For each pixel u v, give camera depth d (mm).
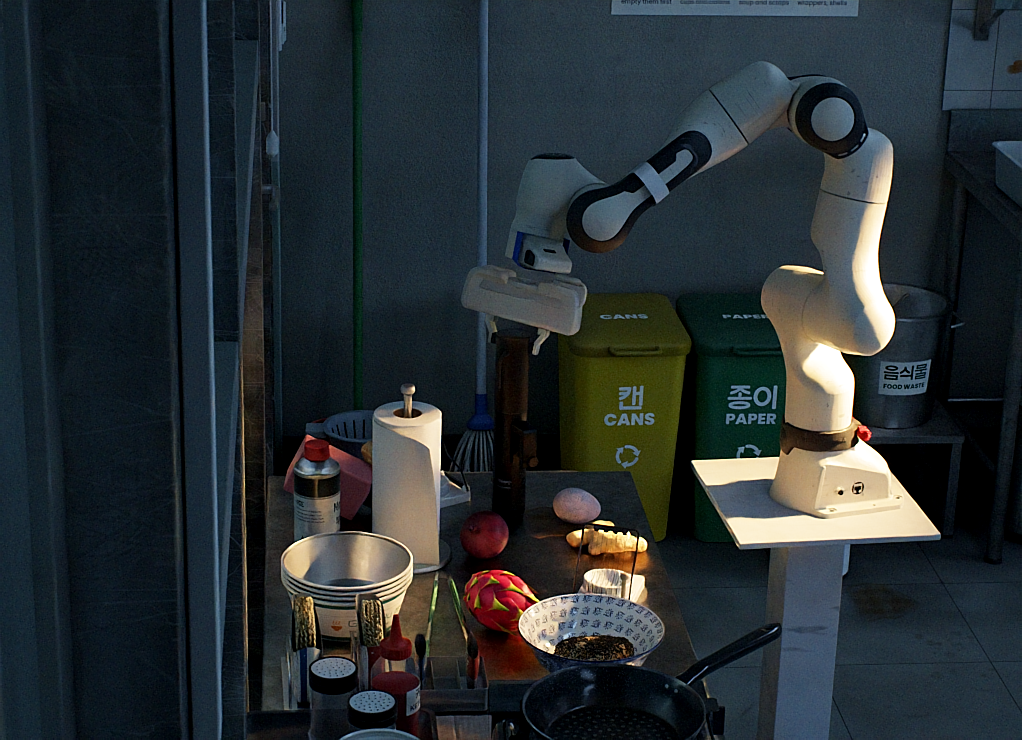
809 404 3635
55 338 1055
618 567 3519
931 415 5655
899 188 5825
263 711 3017
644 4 5584
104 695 1136
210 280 1129
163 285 1062
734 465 3860
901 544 5620
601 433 5448
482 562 3523
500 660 3219
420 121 5639
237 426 2315
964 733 4736
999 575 5466
